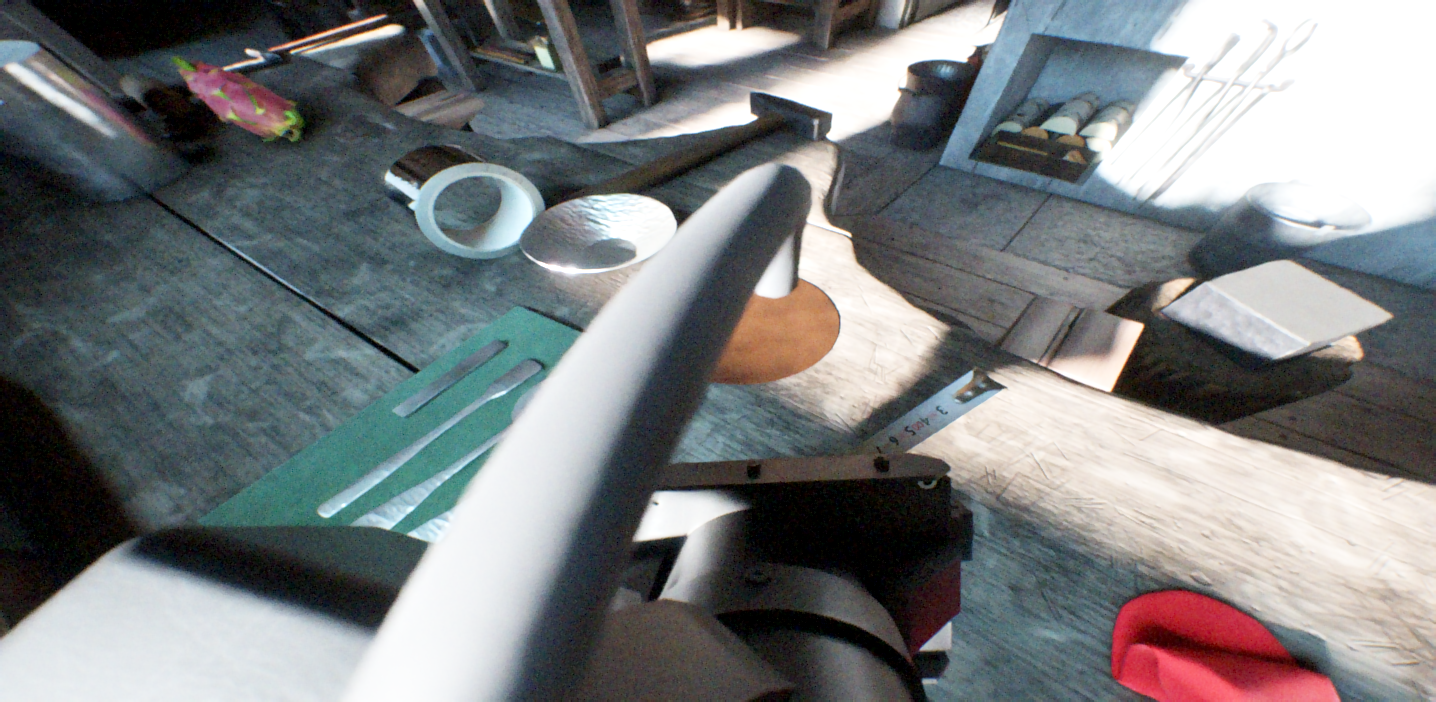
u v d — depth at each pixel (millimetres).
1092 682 229
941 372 349
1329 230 1201
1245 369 471
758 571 97
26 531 269
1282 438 1113
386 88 839
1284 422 1141
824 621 87
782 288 66
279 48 786
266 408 342
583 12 3284
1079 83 1824
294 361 369
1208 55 1248
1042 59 1742
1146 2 1228
